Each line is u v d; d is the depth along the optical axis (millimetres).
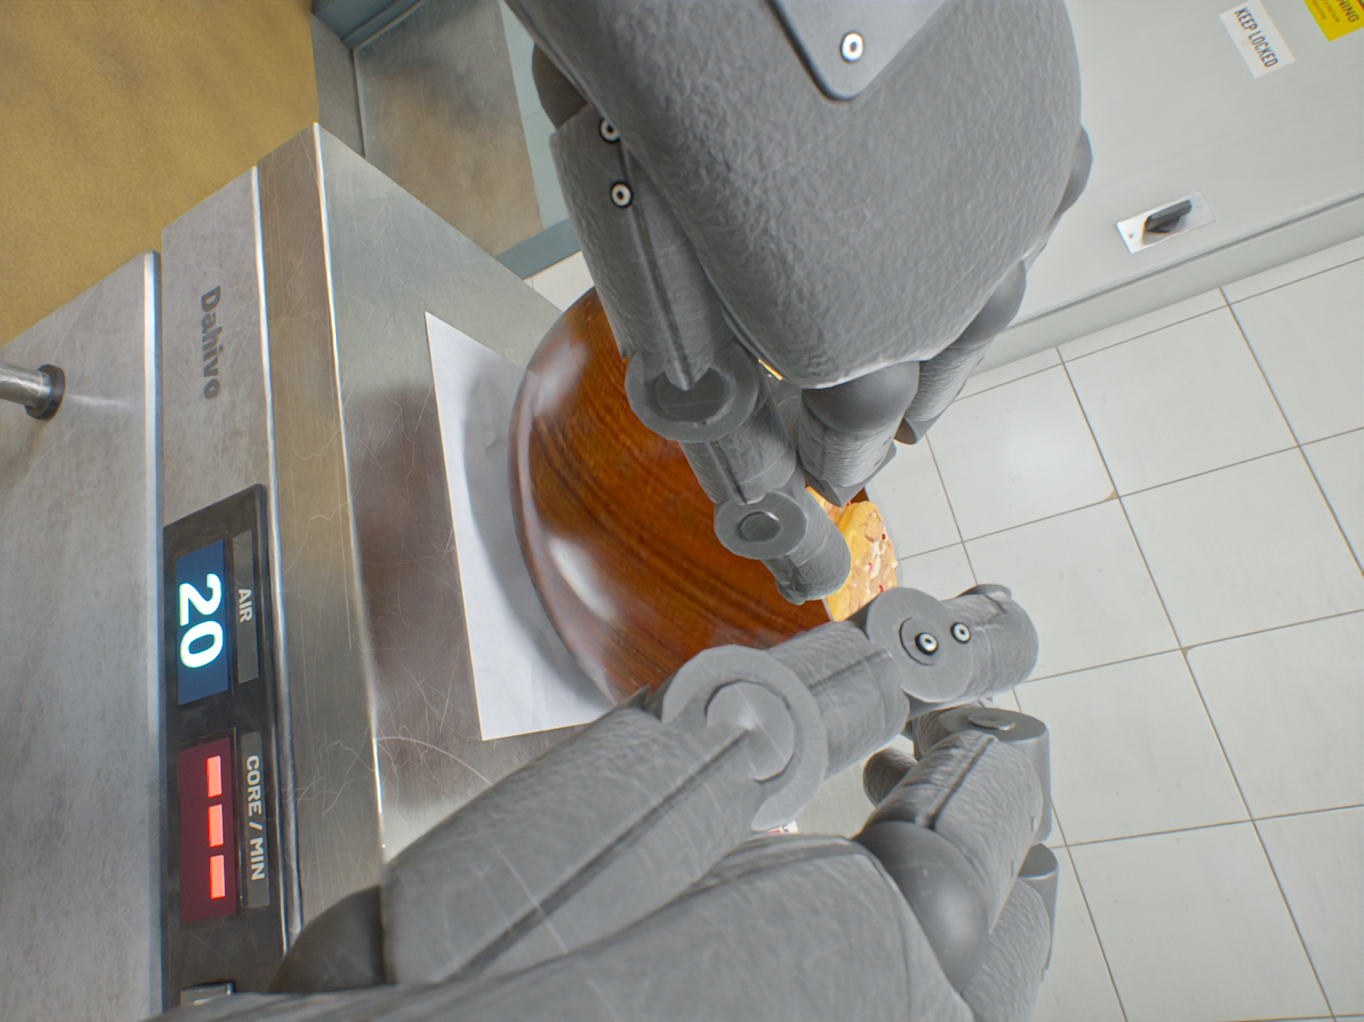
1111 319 959
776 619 280
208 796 276
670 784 78
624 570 292
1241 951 816
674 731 85
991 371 1039
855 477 149
